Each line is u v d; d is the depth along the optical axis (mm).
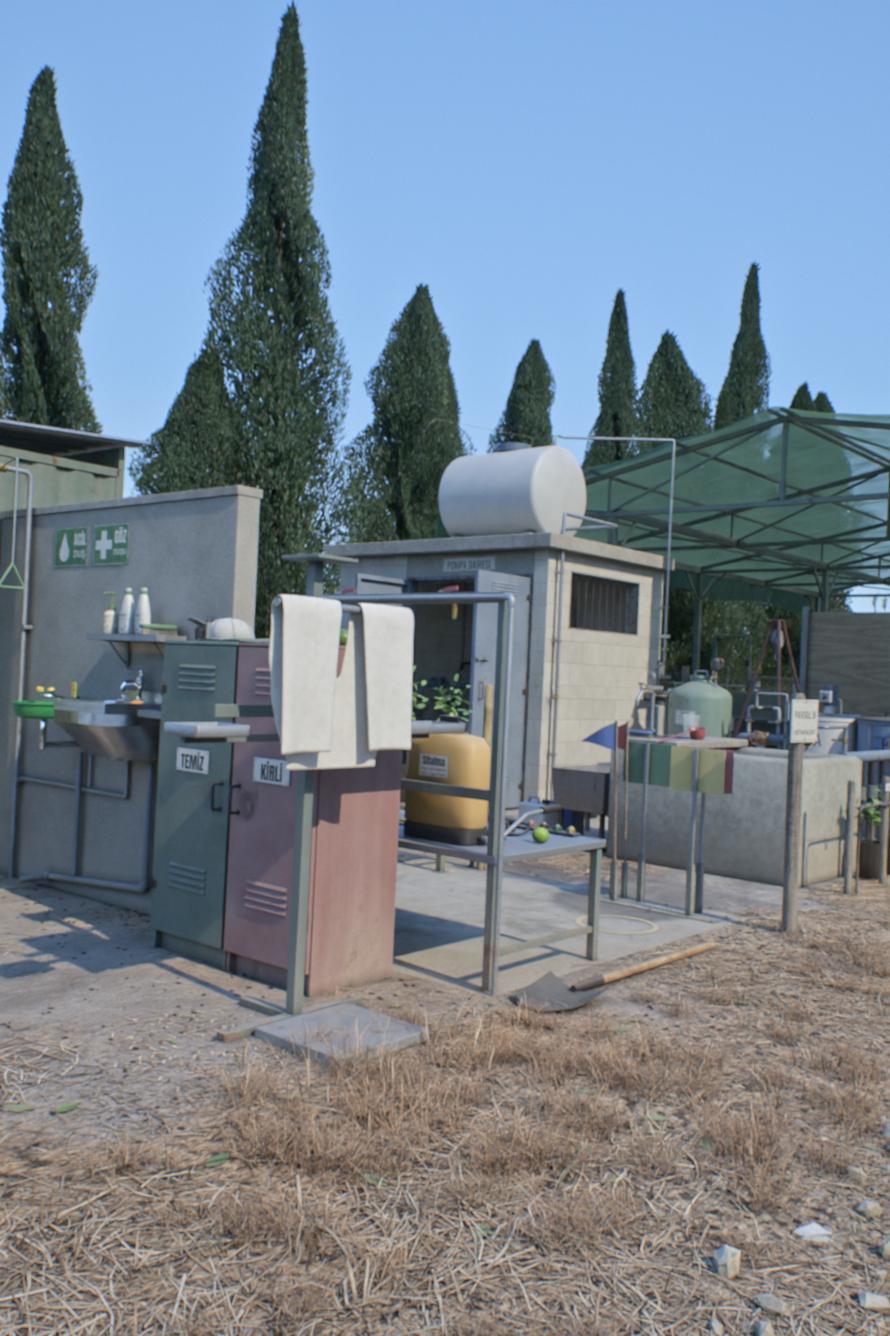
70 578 5694
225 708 3489
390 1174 2590
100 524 5538
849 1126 3000
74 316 12437
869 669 10197
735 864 6854
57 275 12234
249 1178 2561
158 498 5218
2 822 6027
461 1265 2228
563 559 9838
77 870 5547
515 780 9825
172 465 13188
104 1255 2219
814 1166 2779
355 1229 2348
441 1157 2715
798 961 4843
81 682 5593
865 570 19287
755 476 12761
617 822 7401
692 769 5710
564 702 10043
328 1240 2253
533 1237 2364
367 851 4175
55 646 5761
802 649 10554
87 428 11966
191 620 4871
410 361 16598
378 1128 2861
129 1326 1986
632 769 6050
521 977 4368
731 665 23175
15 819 5893
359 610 3638
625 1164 2730
